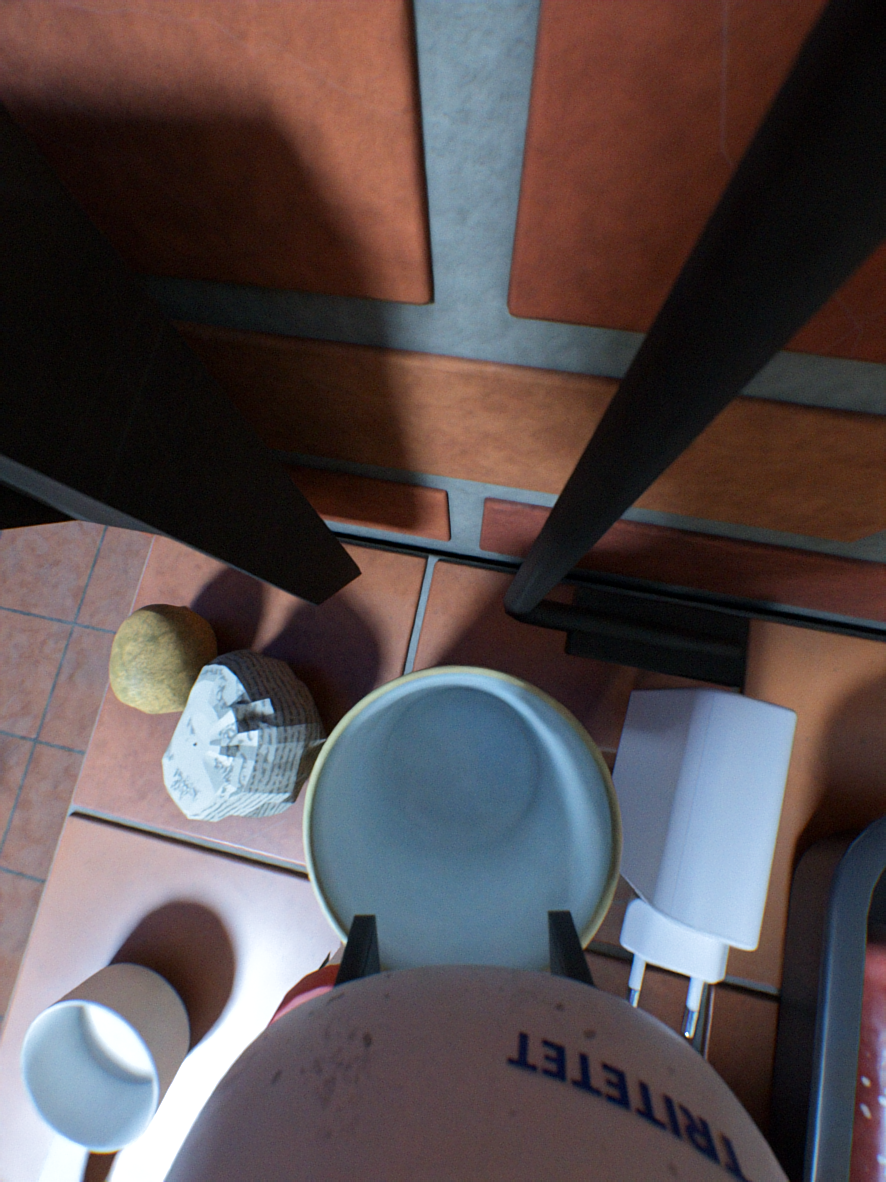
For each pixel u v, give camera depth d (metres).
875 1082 0.152
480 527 0.199
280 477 0.101
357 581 0.233
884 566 0.152
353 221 0.072
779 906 0.194
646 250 0.067
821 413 0.092
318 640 0.229
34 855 1.073
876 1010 0.156
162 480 0.066
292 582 0.118
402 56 0.052
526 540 0.193
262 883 0.212
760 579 0.181
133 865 0.217
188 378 0.067
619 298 0.075
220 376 0.122
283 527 0.107
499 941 0.124
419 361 0.101
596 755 0.113
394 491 0.174
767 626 0.214
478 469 0.143
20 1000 0.210
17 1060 0.206
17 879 1.067
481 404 0.111
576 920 0.112
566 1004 0.055
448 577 0.230
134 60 0.057
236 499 0.086
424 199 0.068
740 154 0.054
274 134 0.062
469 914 0.142
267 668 0.185
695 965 0.140
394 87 0.054
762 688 0.210
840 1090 0.136
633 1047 0.051
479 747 0.209
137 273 0.095
